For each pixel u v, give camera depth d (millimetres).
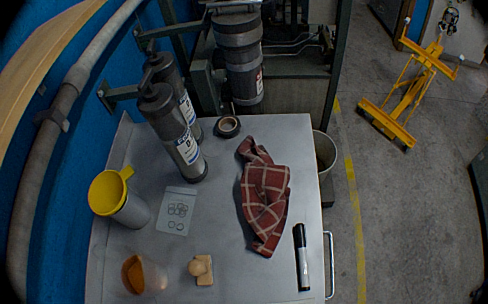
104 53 598
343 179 1429
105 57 606
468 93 1715
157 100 346
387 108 1673
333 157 1183
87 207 536
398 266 1110
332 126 1629
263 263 446
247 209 481
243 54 557
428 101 1685
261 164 489
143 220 487
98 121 602
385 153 1485
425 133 1530
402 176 1388
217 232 486
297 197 509
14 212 248
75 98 414
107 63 621
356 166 1462
